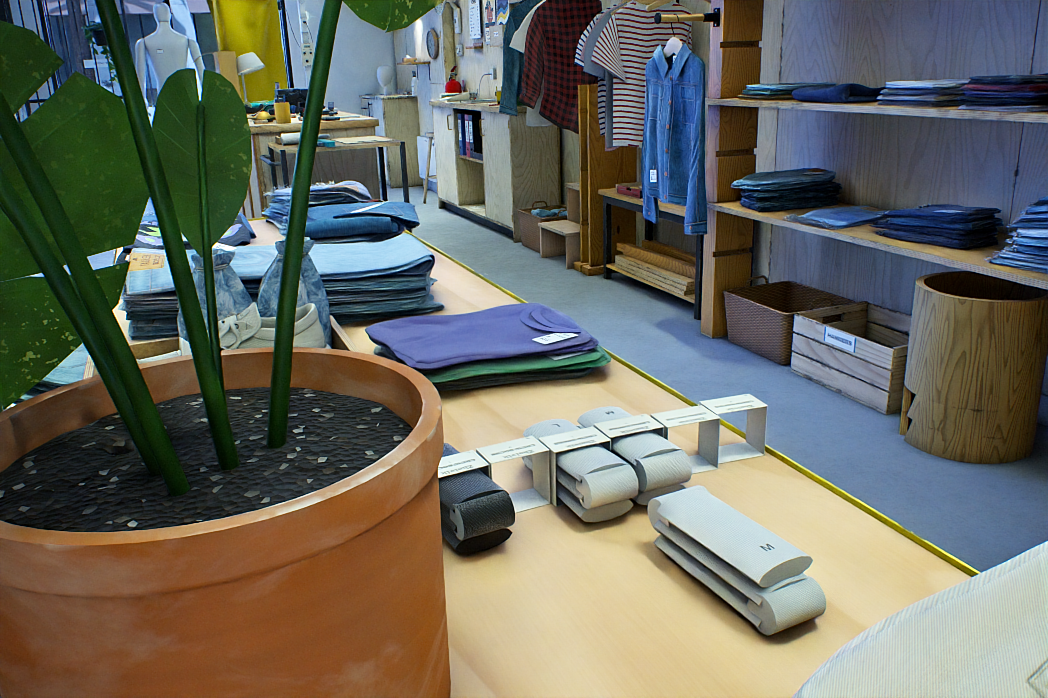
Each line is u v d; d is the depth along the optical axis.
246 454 0.562
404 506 0.504
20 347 0.619
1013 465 2.557
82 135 0.597
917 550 0.798
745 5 3.403
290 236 0.538
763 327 3.492
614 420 0.952
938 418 2.602
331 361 0.673
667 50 3.420
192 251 1.582
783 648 0.673
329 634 0.473
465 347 1.246
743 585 0.696
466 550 0.810
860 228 3.000
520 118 5.730
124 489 0.517
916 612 0.443
